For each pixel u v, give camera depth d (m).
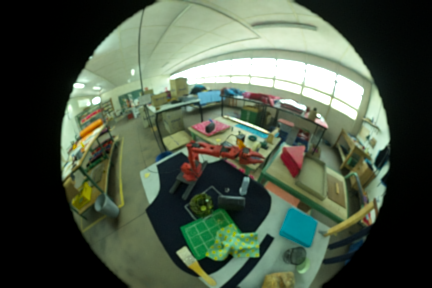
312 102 2.595
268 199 0.509
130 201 1.034
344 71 1.073
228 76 4.534
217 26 1.309
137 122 3.765
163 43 1.716
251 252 0.295
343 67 1.016
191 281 0.433
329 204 0.395
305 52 1.699
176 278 0.426
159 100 1.613
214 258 0.275
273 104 1.963
